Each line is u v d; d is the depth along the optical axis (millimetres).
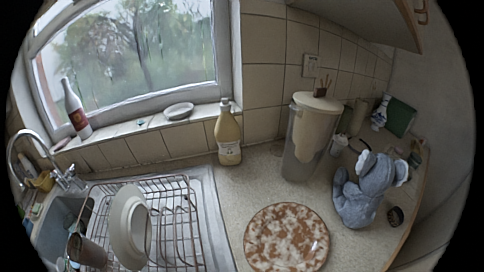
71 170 228
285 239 230
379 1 88
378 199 182
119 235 111
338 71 462
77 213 270
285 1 275
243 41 323
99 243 158
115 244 95
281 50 363
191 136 440
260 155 481
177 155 464
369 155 193
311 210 272
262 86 416
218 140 385
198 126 428
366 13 164
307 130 285
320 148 302
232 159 427
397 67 527
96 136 347
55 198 180
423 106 374
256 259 193
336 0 171
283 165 434
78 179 255
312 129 276
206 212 303
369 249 149
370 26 228
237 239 245
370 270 104
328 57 414
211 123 436
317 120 258
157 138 404
